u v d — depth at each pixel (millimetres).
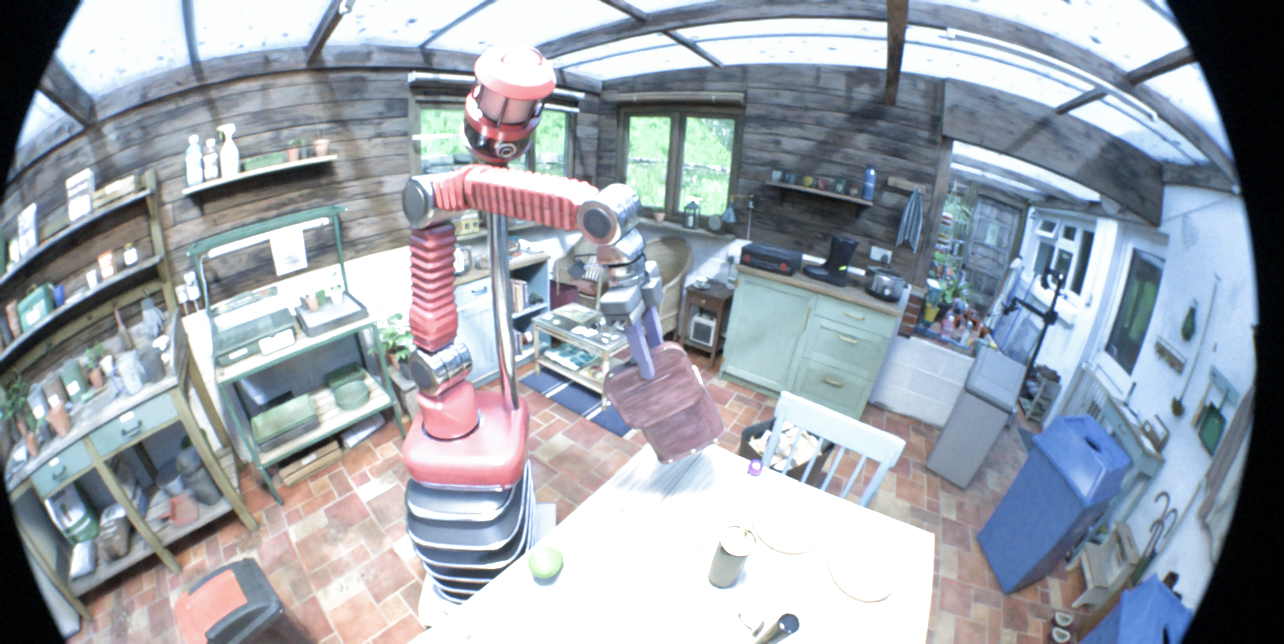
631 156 6856
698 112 2715
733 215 2483
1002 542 1124
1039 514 932
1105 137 801
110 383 603
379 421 2024
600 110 3172
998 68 1050
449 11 1327
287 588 989
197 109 821
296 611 917
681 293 2987
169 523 783
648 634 568
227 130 985
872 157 2055
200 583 502
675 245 3134
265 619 572
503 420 991
